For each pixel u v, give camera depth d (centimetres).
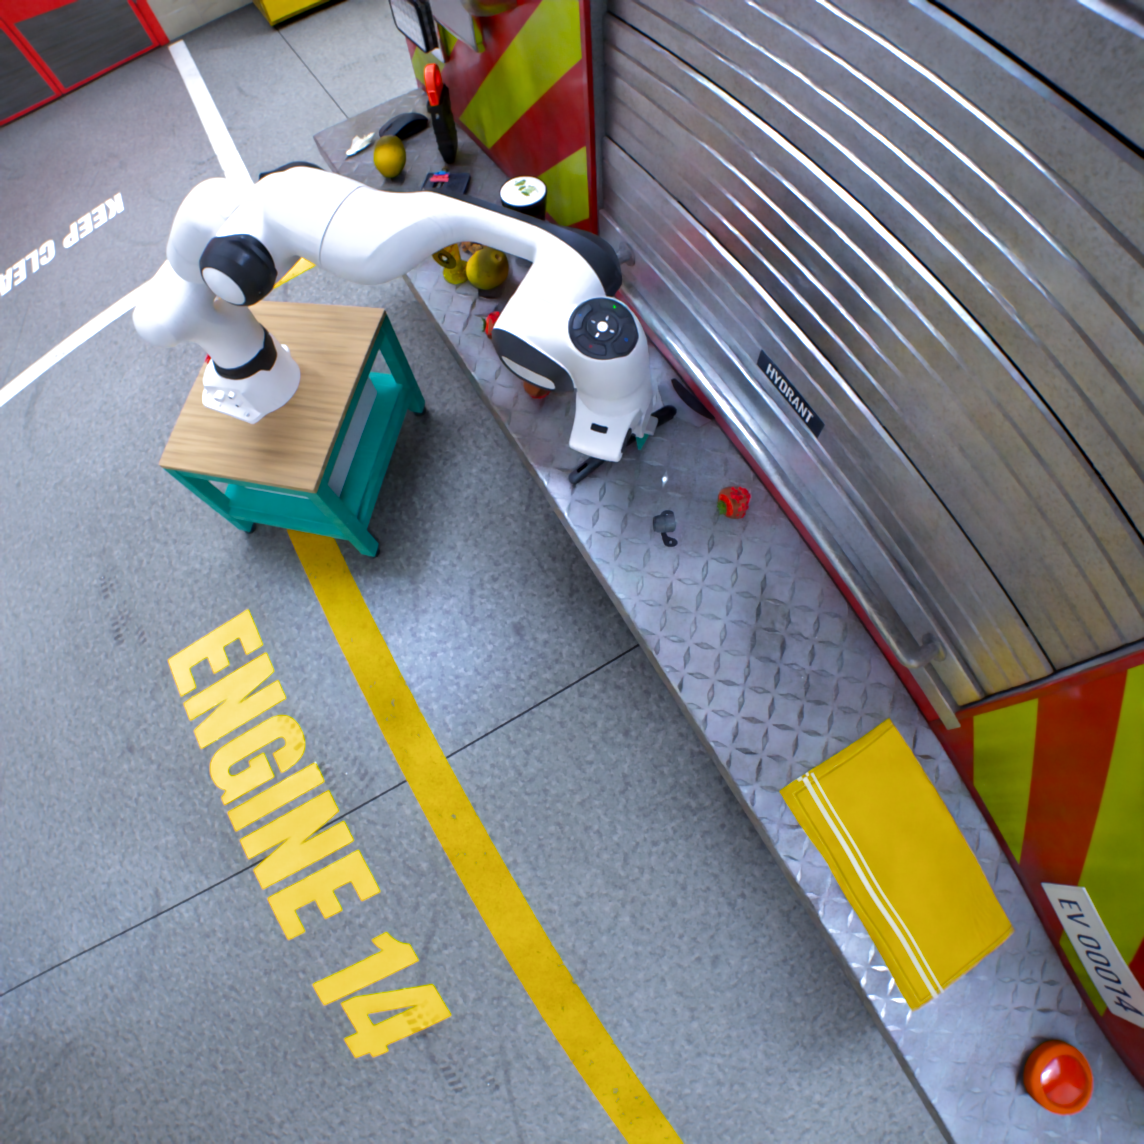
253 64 233.8
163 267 93.0
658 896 134.3
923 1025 75.0
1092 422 43.3
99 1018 128.5
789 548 95.9
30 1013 128.8
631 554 97.0
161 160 216.8
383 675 151.1
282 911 136.5
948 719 81.6
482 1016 128.4
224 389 122.3
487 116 111.5
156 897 138.0
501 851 138.8
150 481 170.4
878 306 59.5
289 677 152.2
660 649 92.8
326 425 126.1
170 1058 125.7
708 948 130.4
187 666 154.2
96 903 137.5
